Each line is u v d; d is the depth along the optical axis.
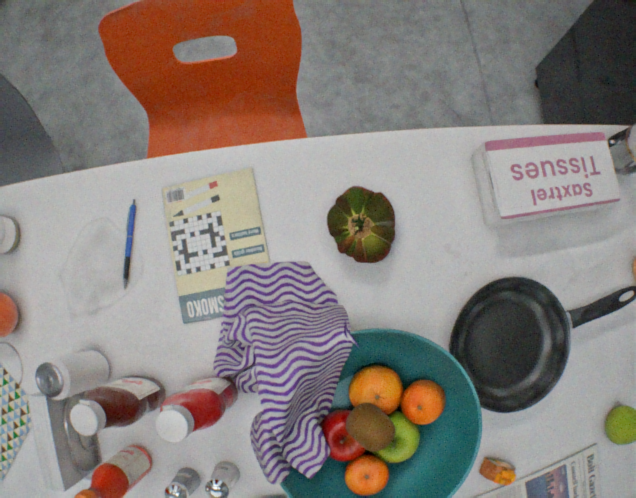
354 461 0.608
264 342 0.605
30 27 1.557
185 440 0.672
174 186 0.713
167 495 0.584
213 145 1.034
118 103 1.506
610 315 0.692
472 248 0.706
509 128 0.728
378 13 1.541
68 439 0.581
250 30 0.805
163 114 0.992
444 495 0.559
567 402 0.676
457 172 0.719
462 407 0.600
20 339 0.689
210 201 0.710
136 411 0.555
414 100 1.501
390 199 0.715
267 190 0.717
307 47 1.524
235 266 0.699
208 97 0.982
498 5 1.551
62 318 0.694
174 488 0.588
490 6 1.549
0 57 1.543
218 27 0.793
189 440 0.672
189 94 0.963
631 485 0.653
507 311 0.690
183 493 0.588
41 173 1.022
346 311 0.644
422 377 0.651
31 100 1.514
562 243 0.706
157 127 1.008
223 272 0.698
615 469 0.658
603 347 0.685
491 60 1.521
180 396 0.546
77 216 0.713
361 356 0.655
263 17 0.773
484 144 0.653
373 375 0.621
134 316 0.695
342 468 0.648
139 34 0.767
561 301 0.695
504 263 0.703
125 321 0.694
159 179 0.720
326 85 1.507
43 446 0.545
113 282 0.701
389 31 1.532
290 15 0.763
